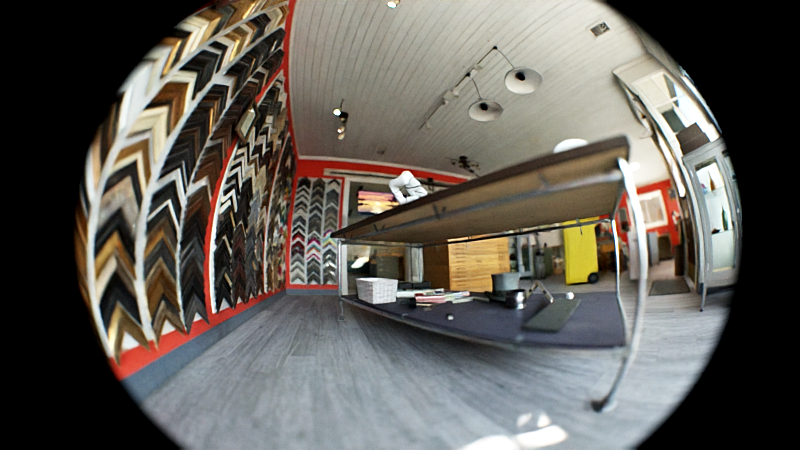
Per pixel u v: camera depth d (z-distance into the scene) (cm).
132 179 17.9
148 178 26.3
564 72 118.5
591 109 163.4
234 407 26.8
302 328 128.5
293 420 31.7
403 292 152.8
